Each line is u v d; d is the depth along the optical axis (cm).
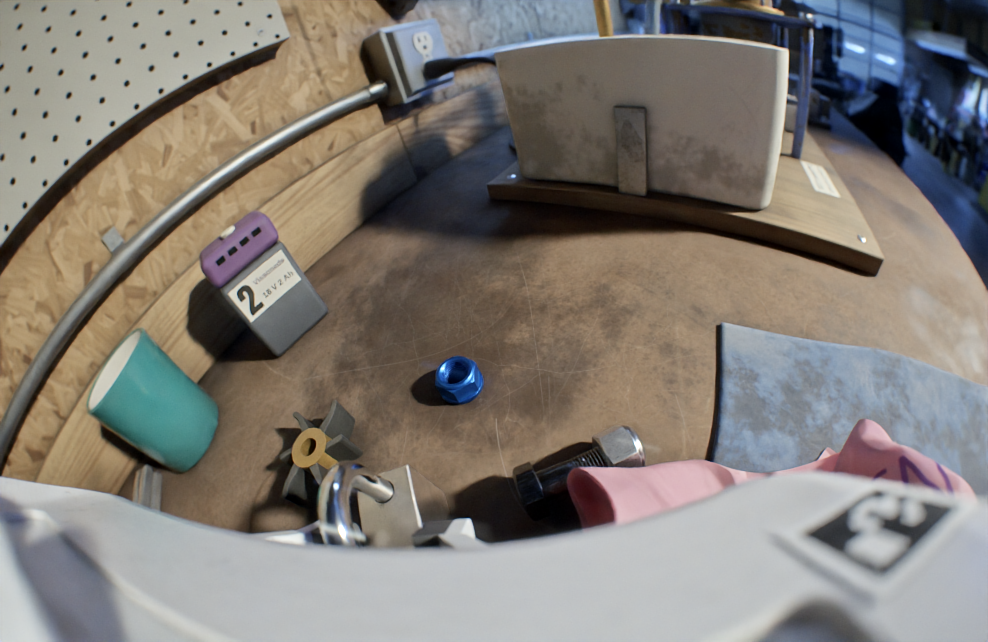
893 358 10.9
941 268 12.4
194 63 15.8
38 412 10.0
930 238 14.9
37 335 10.3
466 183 39.4
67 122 8.0
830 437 10.5
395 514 10.4
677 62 16.6
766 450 11.5
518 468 13.0
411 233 33.2
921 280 13.0
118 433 12.7
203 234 24.4
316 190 32.1
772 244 20.5
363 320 25.0
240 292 20.1
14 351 7.8
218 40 16.5
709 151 19.9
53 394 11.8
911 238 16.0
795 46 31.8
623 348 17.9
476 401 17.8
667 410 14.7
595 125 23.7
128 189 16.5
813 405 11.9
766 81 13.7
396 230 34.7
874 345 12.3
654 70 17.9
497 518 13.2
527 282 23.6
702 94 17.2
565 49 20.0
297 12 22.9
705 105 17.7
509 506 13.5
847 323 14.0
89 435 14.4
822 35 26.3
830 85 179.6
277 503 15.3
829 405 11.5
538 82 23.2
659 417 14.6
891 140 153.1
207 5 13.6
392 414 18.3
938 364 8.9
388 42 30.3
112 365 15.3
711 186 21.7
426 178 44.5
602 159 25.6
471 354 20.2
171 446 15.9
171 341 22.1
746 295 18.0
